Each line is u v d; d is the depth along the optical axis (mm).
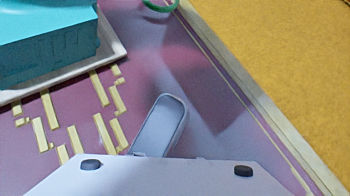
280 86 585
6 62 240
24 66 259
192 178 73
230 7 753
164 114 204
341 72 677
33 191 58
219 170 81
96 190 61
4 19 241
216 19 698
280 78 603
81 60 313
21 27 240
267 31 718
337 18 873
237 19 721
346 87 640
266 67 616
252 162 92
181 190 64
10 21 242
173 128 198
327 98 596
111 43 343
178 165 84
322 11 879
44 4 264
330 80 643
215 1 755
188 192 63
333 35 792
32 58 256
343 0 991
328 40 766
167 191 63
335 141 517
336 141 518
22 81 273
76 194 58
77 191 60
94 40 299
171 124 200
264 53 650
